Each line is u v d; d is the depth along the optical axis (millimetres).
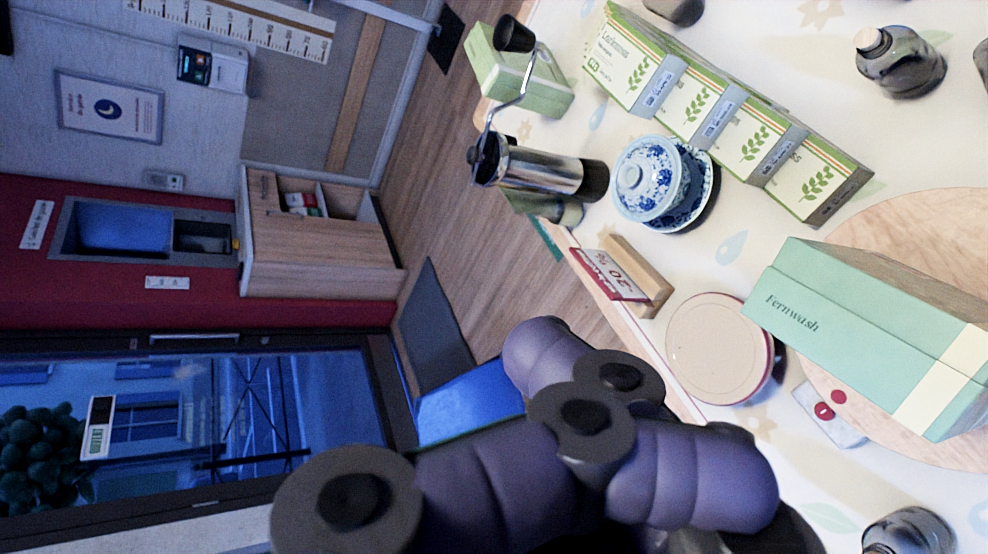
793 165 455
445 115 2876
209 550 2050
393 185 3498
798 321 304
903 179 414
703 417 553
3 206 2610
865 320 275
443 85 2922
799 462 468
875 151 432
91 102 2680
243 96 2958
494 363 1676
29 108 2608
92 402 2278
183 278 2739
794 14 497
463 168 2657
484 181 617
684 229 588
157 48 2633
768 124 440
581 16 766
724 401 487
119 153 2923
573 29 780
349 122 3301
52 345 2394
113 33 2507
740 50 543
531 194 710
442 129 2898
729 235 540
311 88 3071
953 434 256
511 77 699
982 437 333
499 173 596
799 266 307
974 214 342
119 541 1950
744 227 527
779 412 486
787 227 490
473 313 2480
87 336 2489
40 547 1842
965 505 371
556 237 784
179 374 2570
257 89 2959
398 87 3274
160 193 3154
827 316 291
